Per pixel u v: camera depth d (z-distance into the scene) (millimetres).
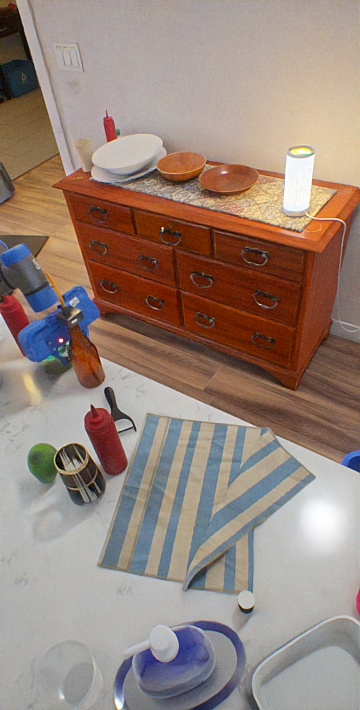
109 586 780
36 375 1138
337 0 1458
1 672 709
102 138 2388
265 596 746
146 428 987
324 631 683
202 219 1765
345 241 1952
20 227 3512
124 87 2106
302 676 664
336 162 1805
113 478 920
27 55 6088
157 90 2024
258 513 839
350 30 1492
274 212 1720
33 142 4694
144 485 901
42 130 4907
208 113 1964
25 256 922
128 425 1006
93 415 802
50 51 2197
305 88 1685
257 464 902
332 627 682
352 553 779
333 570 763
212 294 2034
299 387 2192
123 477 920
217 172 1930
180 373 2327
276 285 1791
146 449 955
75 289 1037
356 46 1512
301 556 784
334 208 1706
